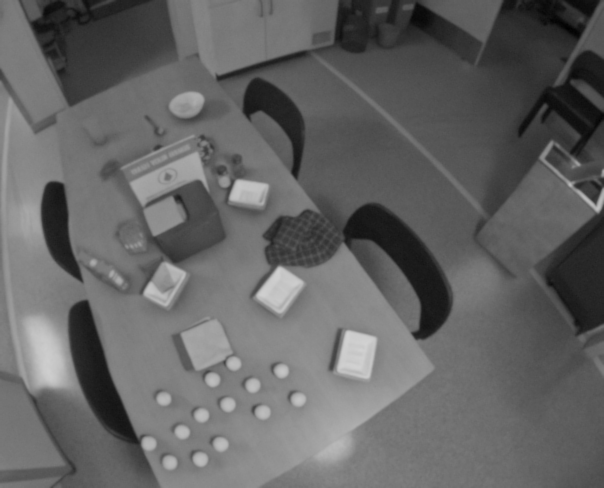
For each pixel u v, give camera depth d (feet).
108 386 2.810
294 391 2.719
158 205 3.019
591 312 4.818
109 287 3.109
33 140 7.584
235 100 8.236
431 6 9.899
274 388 2.726
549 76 10.391
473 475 4.203
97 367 2.826
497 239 5.789
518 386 4.907
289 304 2.983
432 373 5.070
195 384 2.708
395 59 9.645
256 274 3.248
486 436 4.512
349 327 3.015
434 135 7.861
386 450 4.470
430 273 3.246
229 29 7.327
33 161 7.177
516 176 7.351
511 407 4.730
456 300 5.717
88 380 2.562
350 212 6.582
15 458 2.771
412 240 3.344
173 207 3.007
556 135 8.406
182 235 2.960
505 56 10.701
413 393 4.911
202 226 3.027
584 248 4.641
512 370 5.056
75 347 2.641
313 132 7.683
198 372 2.761
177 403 2.614
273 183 3.806
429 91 8.842
